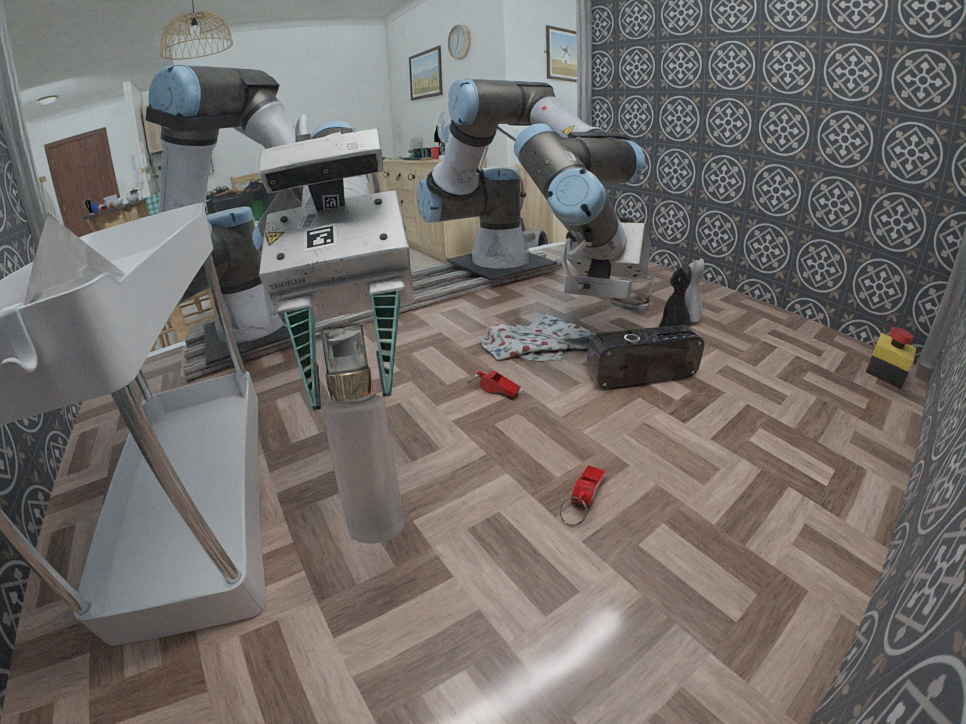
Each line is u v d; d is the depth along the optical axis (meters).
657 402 0.502
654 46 0.767
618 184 1.011
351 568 0.318
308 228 0.292
